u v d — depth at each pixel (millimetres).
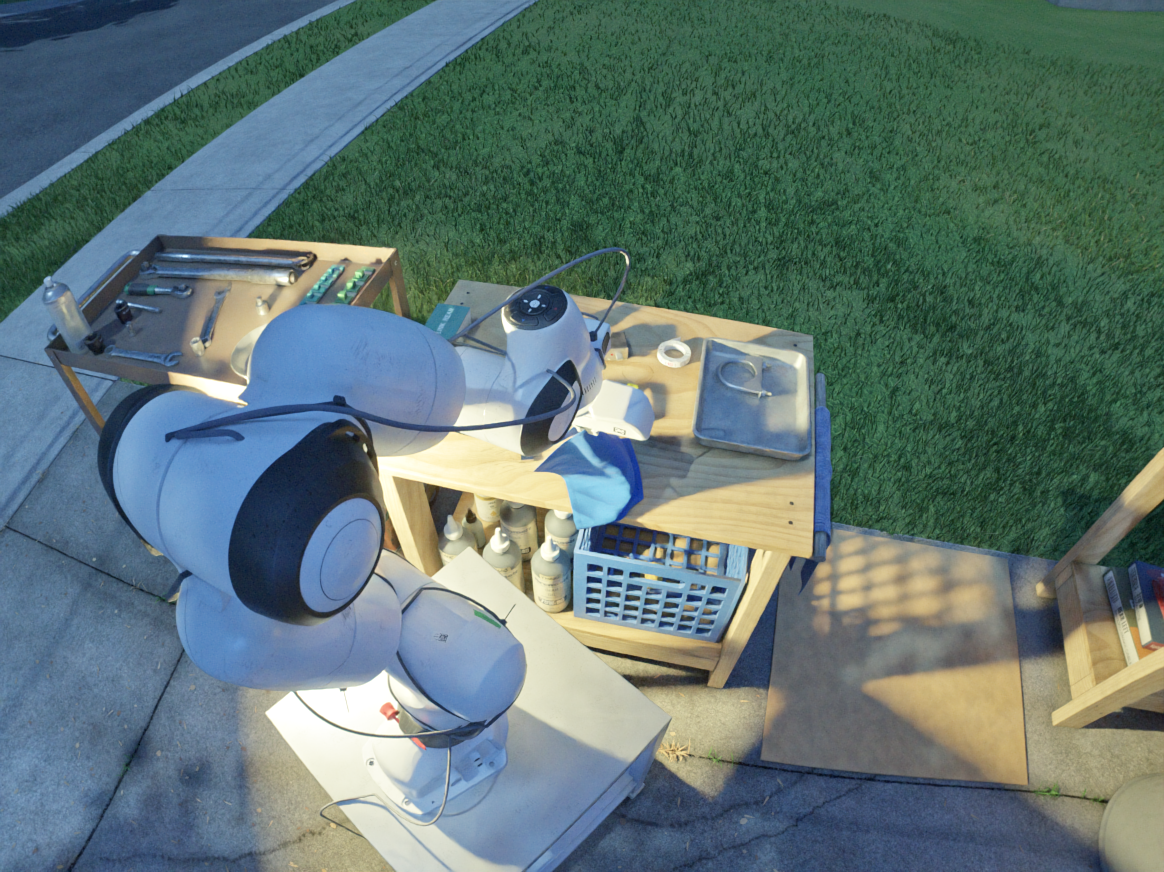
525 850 794
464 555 1108
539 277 2605
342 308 424
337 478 340
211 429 348
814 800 1329
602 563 1277
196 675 1513
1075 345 2411
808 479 1091
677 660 1468
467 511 1512
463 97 3973
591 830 1136
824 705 1480
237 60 5165
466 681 586
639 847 1279
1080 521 1807
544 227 2870
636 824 1315
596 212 2925
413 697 674
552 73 4209
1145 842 1089
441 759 799
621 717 925
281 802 1315
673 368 1268
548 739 903
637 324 1354
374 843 790
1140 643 1267
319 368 388
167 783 1310
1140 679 1123
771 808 1325
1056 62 6143
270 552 310
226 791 1317
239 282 1283
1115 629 1346
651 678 1550
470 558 1104
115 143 4061
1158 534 1707
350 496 342
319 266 1308
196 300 1249
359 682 512
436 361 479
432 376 471
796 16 5890
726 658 1395
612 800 1166
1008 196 3277
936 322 2455
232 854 1216
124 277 1297
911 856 1212
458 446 1141
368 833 800
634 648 1470
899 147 3563
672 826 1309
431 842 797
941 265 2716
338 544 334
